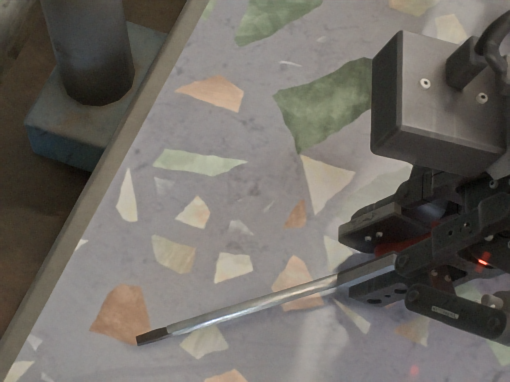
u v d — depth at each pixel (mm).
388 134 491
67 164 807
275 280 647
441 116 492
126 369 628
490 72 509
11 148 813
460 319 555
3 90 832
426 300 573
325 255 652
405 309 638
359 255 652
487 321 543
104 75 725
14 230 787
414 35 503
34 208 794
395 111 489
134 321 639
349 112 688
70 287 648
